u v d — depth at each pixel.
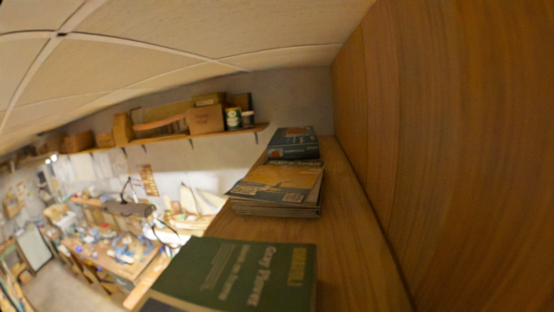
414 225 0.245
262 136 1.439
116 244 1.794
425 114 0.210
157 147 1.586
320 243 0.370
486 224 0.106
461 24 0.110
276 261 0.237
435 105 0.185
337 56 0.856
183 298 0.179
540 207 0.054
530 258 0.053
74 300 1.496
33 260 1.574
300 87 1.303
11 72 0.123
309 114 1.351
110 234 1.866
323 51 0.798
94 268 1.908
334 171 0.707
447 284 0.145
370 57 0.397
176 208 1.686
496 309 0.067
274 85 1.320
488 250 0.098
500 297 0.069
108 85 0.647
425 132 0.215
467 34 0.107
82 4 0.139
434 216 0.194
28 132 0.870
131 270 1.438
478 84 0.111
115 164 1.733
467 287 0.112
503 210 0.089
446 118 0.166
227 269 0.227
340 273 0.291
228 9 0.306
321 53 0.842
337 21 0.419
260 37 0.522
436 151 0.192
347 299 0.240
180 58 0.592
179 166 1.610
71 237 1.748
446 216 0.172
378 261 0.299
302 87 1.301
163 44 0.410
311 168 0.620
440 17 0.135
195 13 0.292
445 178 0.174
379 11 0.286
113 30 0.242
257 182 0.558
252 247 0.266
